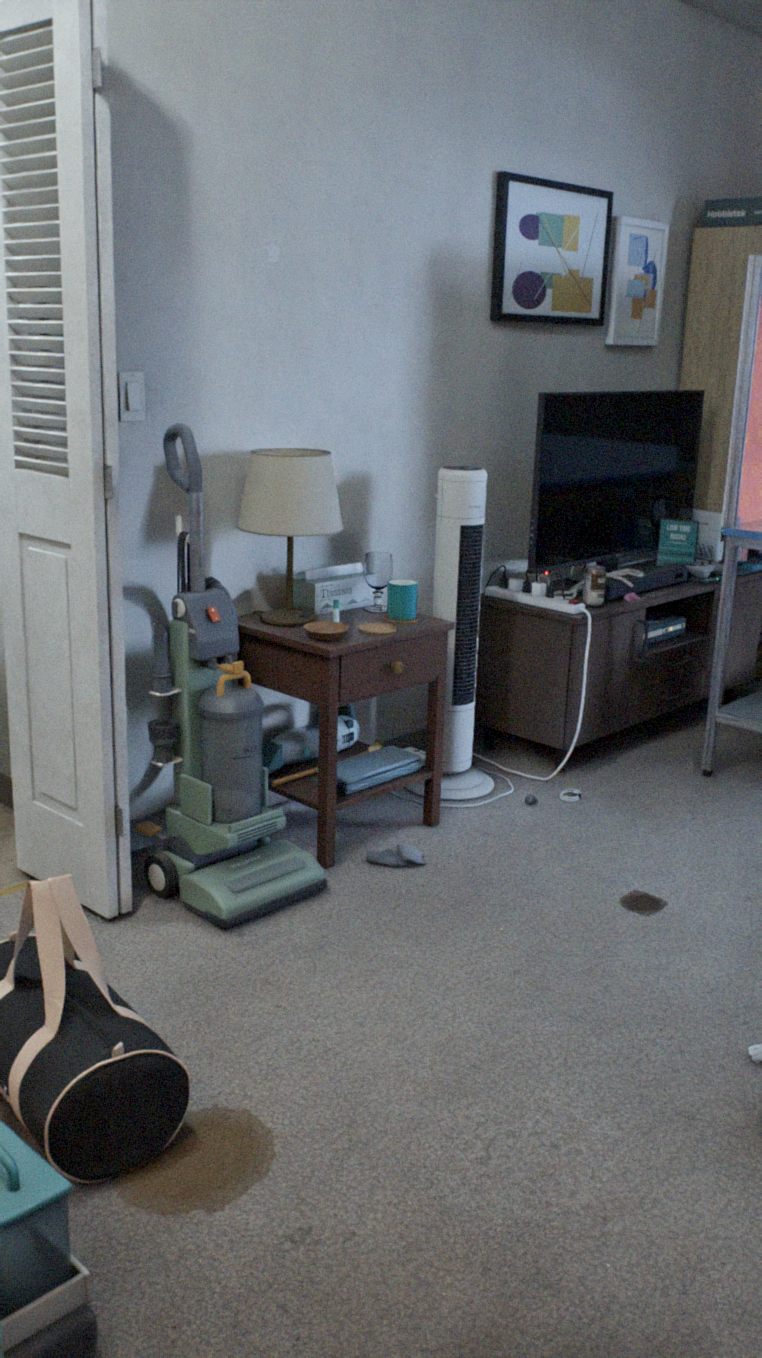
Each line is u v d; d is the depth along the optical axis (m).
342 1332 1.615
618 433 3.933
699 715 4.373
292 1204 1.854
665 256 4.237
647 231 4.137
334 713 2.921
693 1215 1.854
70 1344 1.517
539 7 3.540
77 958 2.183
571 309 3.921
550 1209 1.859
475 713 3.882
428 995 2.459
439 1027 2.346
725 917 2.832
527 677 3.705
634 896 2.923
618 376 4.236
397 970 2.553
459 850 3.159
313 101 3.013
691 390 4.209
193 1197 1.860
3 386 2.592
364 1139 2.011
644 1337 1.620
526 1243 1.787
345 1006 2.410
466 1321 1.640
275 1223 1.813
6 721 3.303
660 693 3.987
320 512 2.954
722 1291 1.704
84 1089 1.821
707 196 4.407
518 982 2.519
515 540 4.004
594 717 3.719
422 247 3.401
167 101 2.715
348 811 3.398
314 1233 1.795
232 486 3.090
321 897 2.874
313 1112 2.077
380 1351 1.586
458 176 3.445
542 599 3.632
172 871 2.809
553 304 3.847
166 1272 1.710
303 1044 2.276
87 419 2.407
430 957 2.611
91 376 2.381
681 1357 1.589
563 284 3.863
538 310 3.799
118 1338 1.593
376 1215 1.836
